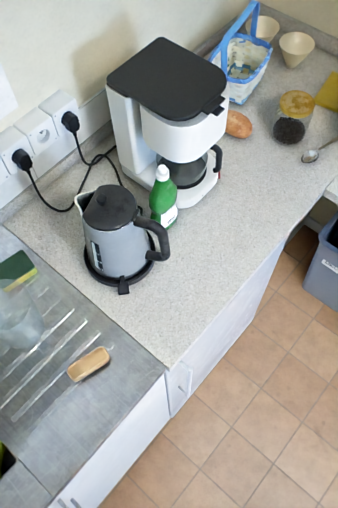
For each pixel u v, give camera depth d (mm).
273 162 1250
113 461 1240
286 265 2096
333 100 1344
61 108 1046
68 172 1256
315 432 1747
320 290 1929
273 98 1368
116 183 1232
